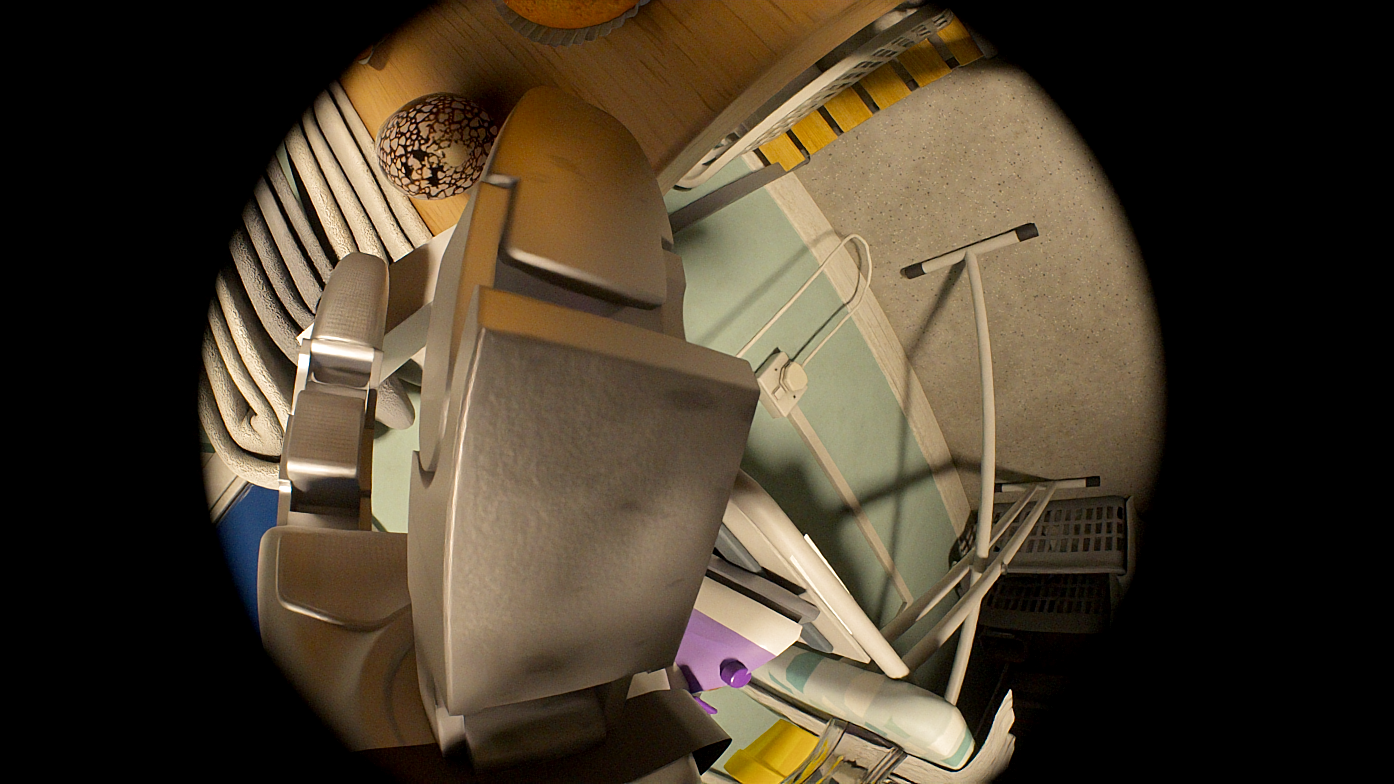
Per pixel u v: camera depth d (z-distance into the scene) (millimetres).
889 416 966
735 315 737
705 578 181
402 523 427
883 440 940
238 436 153
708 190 748
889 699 162
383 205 205
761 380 704
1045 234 577
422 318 152
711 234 735
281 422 168
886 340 977
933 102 561
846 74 433
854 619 156
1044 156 478
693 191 727
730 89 72
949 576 553
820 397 830
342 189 195
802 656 223
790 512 751
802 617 154
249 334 156
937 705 150
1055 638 1201
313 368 92
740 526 159
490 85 108
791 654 229
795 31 54
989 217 647
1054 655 1260
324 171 188
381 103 160
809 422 804
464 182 113
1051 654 1273
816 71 532
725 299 730
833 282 901
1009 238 625
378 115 172
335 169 190
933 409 1069
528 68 95
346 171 200
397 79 135
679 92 79
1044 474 902
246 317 161
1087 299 579
